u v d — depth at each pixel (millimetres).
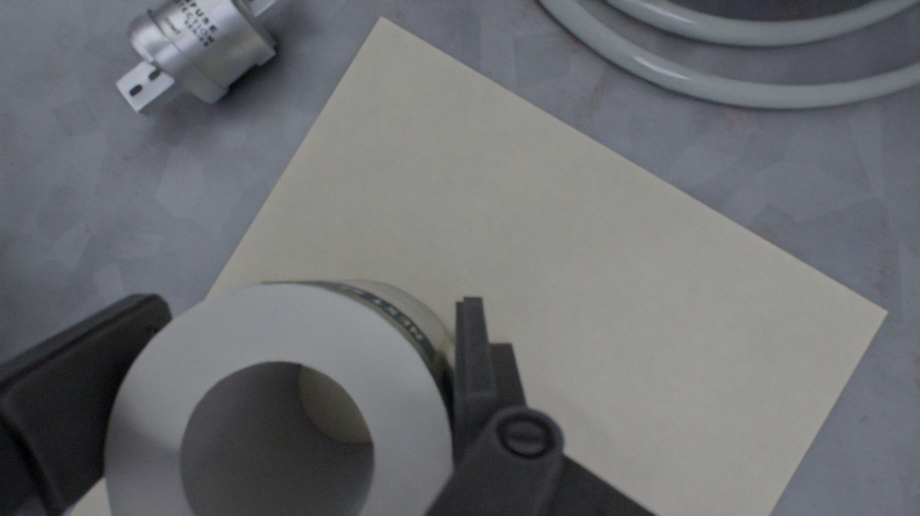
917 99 134
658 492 130
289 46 140
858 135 134
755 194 134
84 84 142
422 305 128
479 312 89
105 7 143
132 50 142
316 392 135
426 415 79
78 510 135
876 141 133
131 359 87
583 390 132
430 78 138
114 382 83
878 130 134
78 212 140
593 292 133
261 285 81
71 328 79
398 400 79
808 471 130
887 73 134
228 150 140
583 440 132
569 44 138
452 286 135
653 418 131
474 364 70
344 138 138
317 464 116
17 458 66
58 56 143
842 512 129
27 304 139
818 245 133
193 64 117
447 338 125
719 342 132
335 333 80
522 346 133
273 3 124
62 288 139
